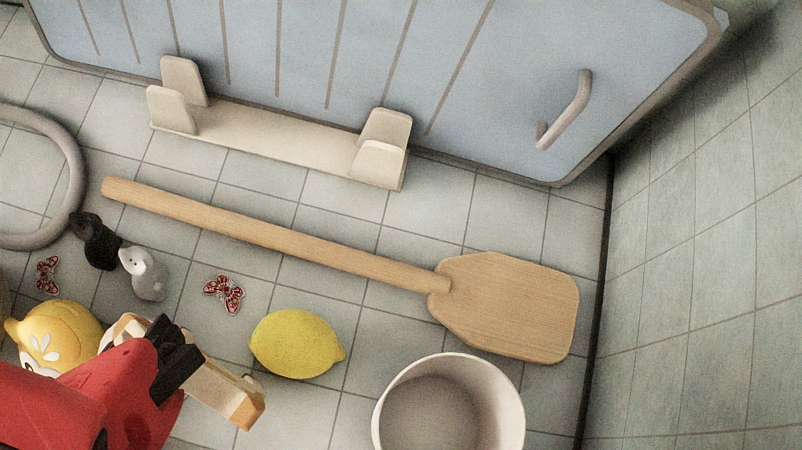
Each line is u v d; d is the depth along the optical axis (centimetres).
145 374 31.2
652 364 61.4
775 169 47.9
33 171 70.1
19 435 19.8
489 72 61.0
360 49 61.9
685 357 55.5
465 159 79.3
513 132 70.7
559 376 74.1
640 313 67.3
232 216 70.5
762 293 46.1
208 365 45.1
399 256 75.5
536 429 71.5
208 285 69.7
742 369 45.9
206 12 60.2
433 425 69.1
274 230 70.8
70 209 67.8
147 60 71.2
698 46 48.9
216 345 68.1
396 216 77.1
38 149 71.2
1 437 19.7
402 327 72.7
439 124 72.8
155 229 71.0
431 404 69.9
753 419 42.3
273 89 72.8
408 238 76.4
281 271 72.3
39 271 65.9
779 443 38.1
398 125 71.4
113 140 73.5
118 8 61.4
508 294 74.0
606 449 65.1
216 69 70.7
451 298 72.5
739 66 56.8
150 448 28.6
